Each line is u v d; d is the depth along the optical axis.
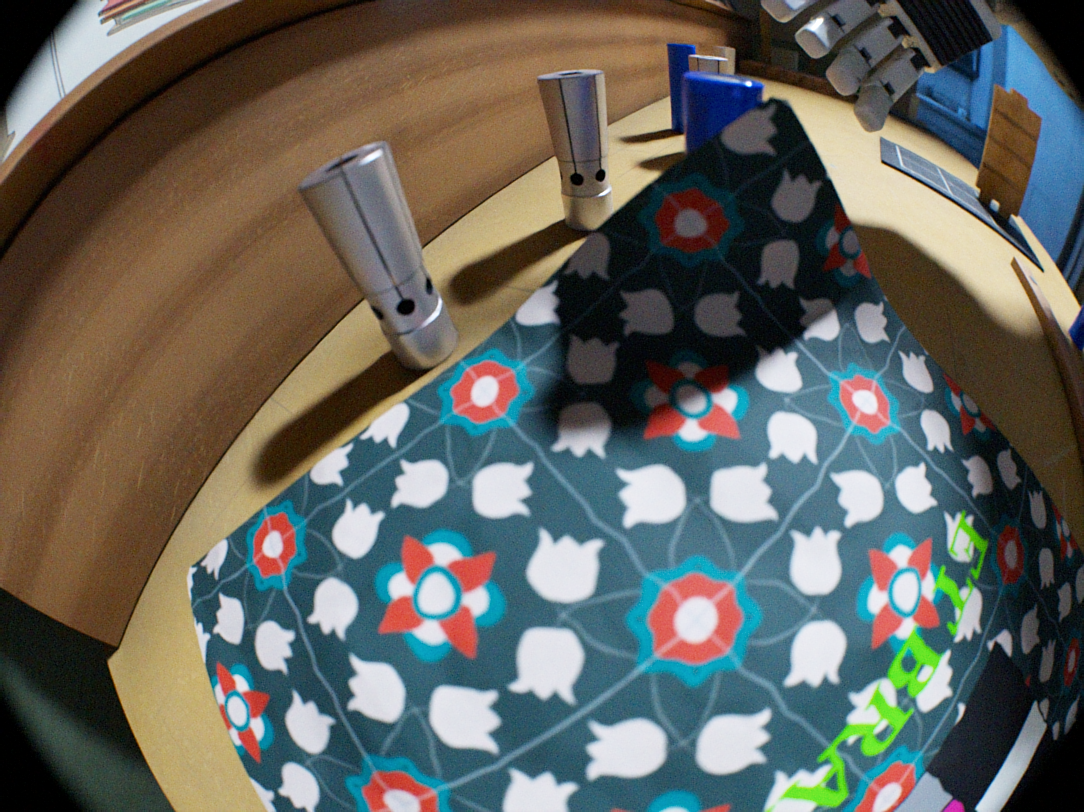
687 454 0.081
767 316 0.092
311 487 0.090
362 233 0.072
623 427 0.087
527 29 0.131
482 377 0.100
